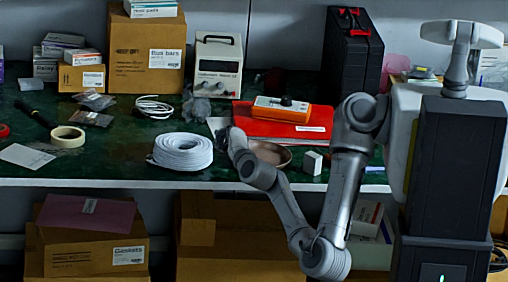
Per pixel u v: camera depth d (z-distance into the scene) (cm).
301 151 394.7
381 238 432.8
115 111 409.2
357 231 433.0
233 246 428.0
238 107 413.2
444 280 334.6
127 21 413.0
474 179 324.3
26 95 414.4
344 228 330.7
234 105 414.3
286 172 381.4
